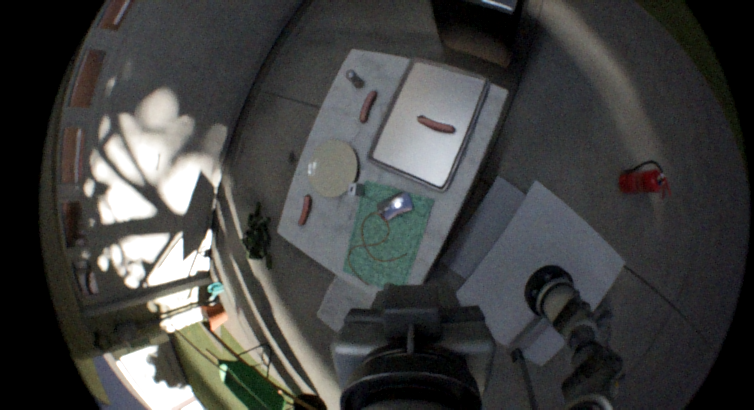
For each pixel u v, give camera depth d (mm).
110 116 496
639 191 744
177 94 1064
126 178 850
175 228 1553
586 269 539
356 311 147
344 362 104
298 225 791
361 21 1409
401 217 668
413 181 657
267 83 1718
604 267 514
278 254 1710
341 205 731
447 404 68
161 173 1222
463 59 1211
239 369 1365
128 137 756
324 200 751
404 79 643
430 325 107
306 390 1780
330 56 1498
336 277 1148
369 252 703
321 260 766
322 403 1640
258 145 1748
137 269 1098
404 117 655
